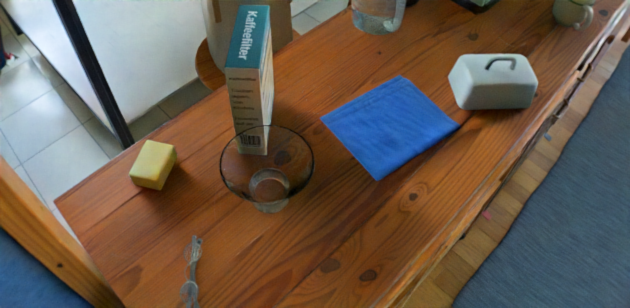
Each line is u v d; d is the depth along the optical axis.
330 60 0.859
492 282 1.450
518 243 1.535
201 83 1.992
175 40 1.814
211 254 0.623
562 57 0.883
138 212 0.660
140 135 1.816
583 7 0.877
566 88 0.907
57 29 1.866
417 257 0.641
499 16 0.957
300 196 0.681
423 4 0.973
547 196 1.651
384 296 0.645
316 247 0.632
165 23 1.880
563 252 1.515
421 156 0.728
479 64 0.777
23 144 1.780
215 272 0.608
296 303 0.584
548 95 0.816
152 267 0.609
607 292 1.420
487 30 0.926
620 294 1.413
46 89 1.969
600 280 1.447
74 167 1.717
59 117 1.869
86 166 1.721
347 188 0.691
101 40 1.817
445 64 0.858
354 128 0.755
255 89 0.602
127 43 1.804
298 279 0.604
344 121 0.764
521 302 1.410
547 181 1.692
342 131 0.751
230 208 0.667
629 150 1.793
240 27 0.622
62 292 0.545
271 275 0.607
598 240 1.541
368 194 0.685
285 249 0.630
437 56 0.872
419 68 0.850
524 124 0.772
